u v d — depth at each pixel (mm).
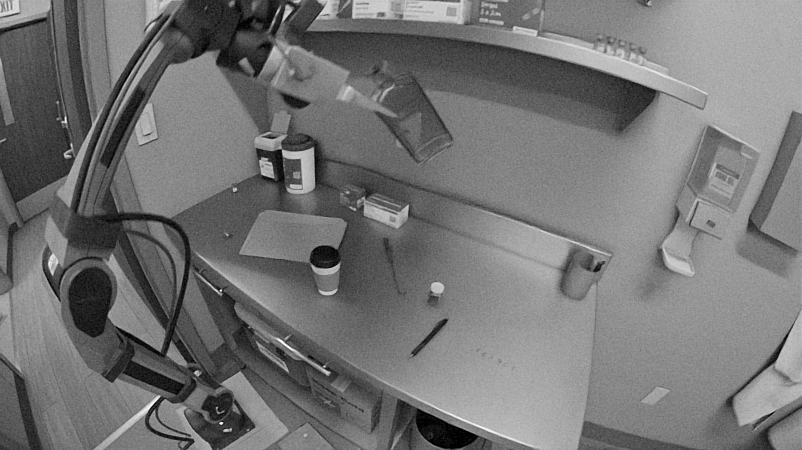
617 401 896
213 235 834
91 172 157
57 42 659
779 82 298
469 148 830
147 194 813
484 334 619
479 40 453
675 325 676
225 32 260
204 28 233
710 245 548
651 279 683
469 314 666
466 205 877
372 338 600
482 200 877
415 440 948
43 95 1827
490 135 783
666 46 452
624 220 676
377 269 776
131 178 746
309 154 1013
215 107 946
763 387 447
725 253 524
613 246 719
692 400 698
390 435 742
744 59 340
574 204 738
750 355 519
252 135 1137
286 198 1037
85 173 153
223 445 392
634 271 707
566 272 726
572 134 669
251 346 1263
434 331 612
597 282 754
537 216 808
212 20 237
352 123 990
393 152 960
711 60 397
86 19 446
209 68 865
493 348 588
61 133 2184
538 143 725
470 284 748
